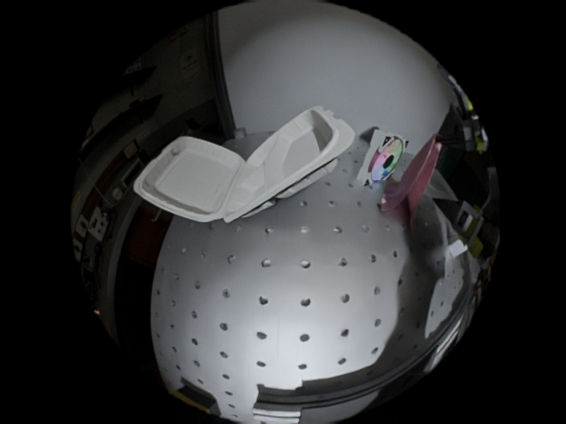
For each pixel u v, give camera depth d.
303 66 0.195
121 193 0.247
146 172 0.124
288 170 0.173
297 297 0.126
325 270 0.143
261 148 0.253
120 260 0.115
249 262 0.153
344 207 0.197
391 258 0.138
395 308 0.092
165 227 0.370
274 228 0.181
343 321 0.101
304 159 0.158
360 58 0.115
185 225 0.189
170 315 0.090
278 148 0.208
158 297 0.102
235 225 0.186
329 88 0.255
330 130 0.092
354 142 0.361
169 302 0.103
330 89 0.258
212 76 0.175
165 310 0.092
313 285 0.133
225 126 0.354
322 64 0.178
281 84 0.258
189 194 0.193
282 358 0.076
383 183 0.233
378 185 0.228
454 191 0.651
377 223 0.175
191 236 0.175
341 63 0.159
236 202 0.200
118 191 0.221
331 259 0.150
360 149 0.329
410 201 0.170
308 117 0.184
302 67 0.198
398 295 0.103
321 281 0.135
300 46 0.124
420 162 0.103
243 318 0.109
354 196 0.211
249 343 0.088
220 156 0.261
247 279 0.139
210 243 0.168
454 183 0.626
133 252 0.184
